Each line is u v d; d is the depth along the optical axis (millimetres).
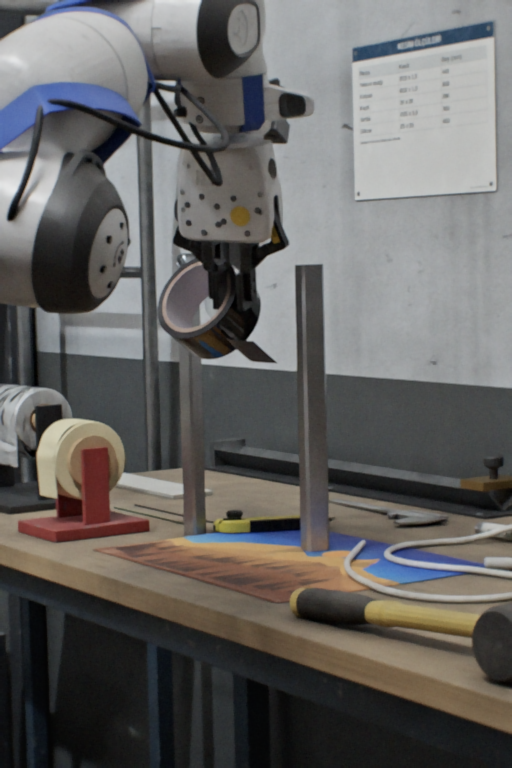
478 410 2176
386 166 2302
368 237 2350
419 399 2277
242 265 1724
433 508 2057
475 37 2133
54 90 1258
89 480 1919
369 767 2425
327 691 1413
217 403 2712
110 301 2993
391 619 1368
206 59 1549
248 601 1542
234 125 1656
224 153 1680
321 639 1383
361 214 2360
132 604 1637
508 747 1216
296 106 1692
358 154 2353
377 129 2313
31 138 1266
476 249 2160
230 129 1668
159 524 1999
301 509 1794
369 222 2346
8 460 2173
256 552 1787
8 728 3320
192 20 1536
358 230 2368
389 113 2289
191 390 1900
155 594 1598
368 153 2334
